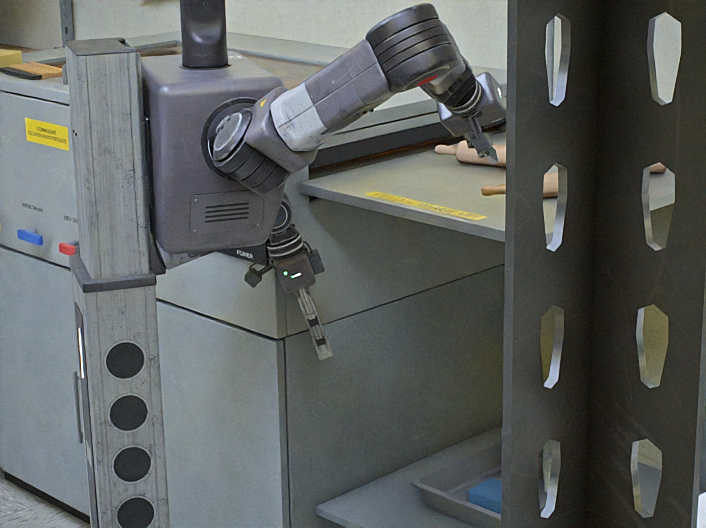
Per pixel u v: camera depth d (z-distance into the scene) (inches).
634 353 16.15
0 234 134.67
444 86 84.67
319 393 113.95
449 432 126.05
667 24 116.38
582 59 15.41
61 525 139.19
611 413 16.56
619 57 15.46
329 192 105.73
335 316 113.53
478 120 91.25
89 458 96.25
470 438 127.79
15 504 143.56
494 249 125.48
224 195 88.62
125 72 87.75
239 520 118.00
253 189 84.75
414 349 120.75
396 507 115.48
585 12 15.30
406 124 114.91
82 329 92.32
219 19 90.47
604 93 15.69
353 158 112.71
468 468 119.13
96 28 170.37
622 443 16.54
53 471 137.15
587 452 16.90
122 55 87.43
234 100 86.94
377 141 113.02
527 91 14.88
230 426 116.12
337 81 77.51
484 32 129.76
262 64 148.36
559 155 15.45
